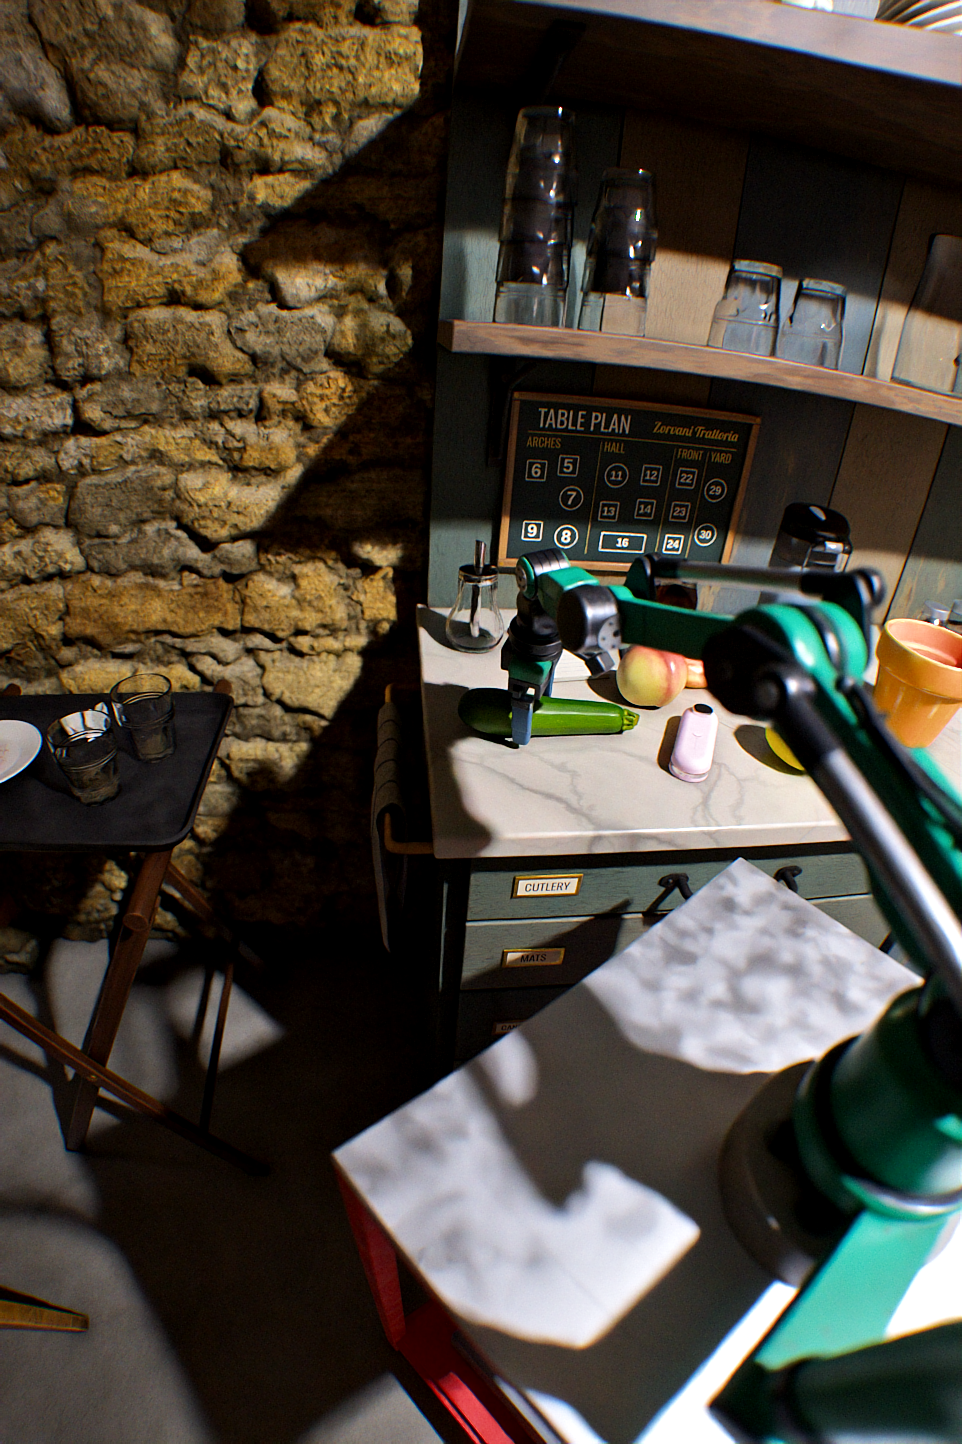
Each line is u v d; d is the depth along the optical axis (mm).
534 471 896
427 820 1024
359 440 931
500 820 624
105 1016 801
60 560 948
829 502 968
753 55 458
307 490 958
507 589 1008
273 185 706
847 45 443
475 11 431
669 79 530
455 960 791
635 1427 245
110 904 1408
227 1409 761
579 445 880
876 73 458
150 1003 1380
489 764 695
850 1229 257
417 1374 838
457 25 570
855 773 255
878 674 782
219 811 1265
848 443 912
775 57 456
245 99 638
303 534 1005
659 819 638
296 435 914
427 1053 1178
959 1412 118
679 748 696
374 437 926
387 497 974
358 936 1536
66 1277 879
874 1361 146
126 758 848
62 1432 717
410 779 1281
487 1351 277
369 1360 850
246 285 781
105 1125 1132
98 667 1081
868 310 795
